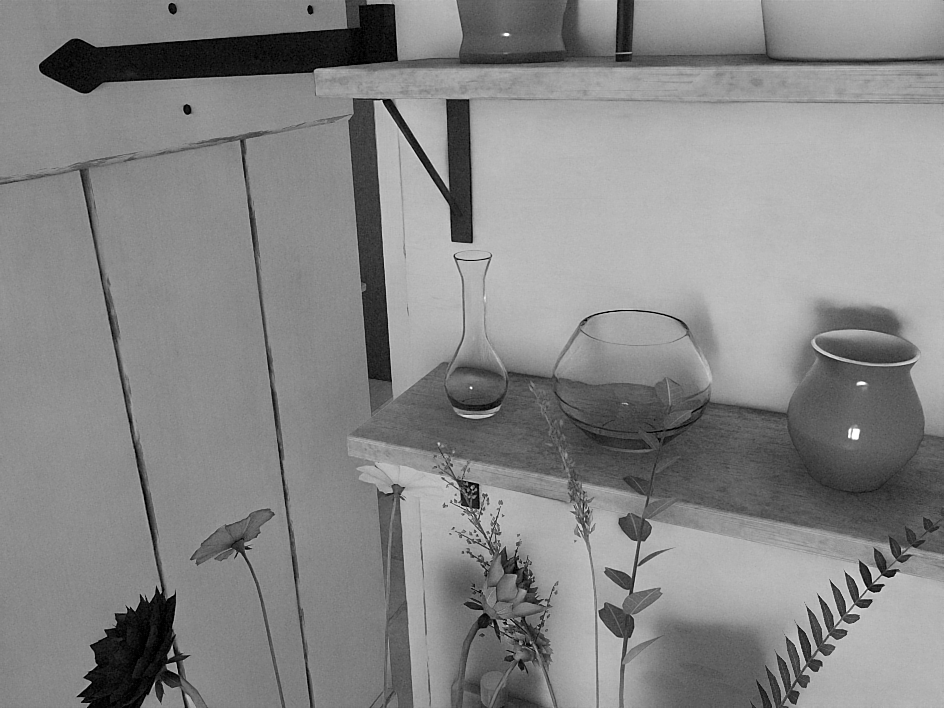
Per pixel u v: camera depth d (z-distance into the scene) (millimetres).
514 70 592
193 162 679
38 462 586
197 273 700
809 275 750
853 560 611
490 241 873
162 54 603
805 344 772
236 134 687
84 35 547
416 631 1118
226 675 809
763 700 612
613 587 958
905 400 627
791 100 524
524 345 898
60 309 585
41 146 530
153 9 594
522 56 647
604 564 952
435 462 744
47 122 532
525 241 856
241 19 674
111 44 567
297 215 810
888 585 818
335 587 968
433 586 1077
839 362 627
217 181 706
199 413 725
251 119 701
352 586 1003
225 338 742
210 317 721
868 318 741
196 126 646
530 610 574
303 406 862
